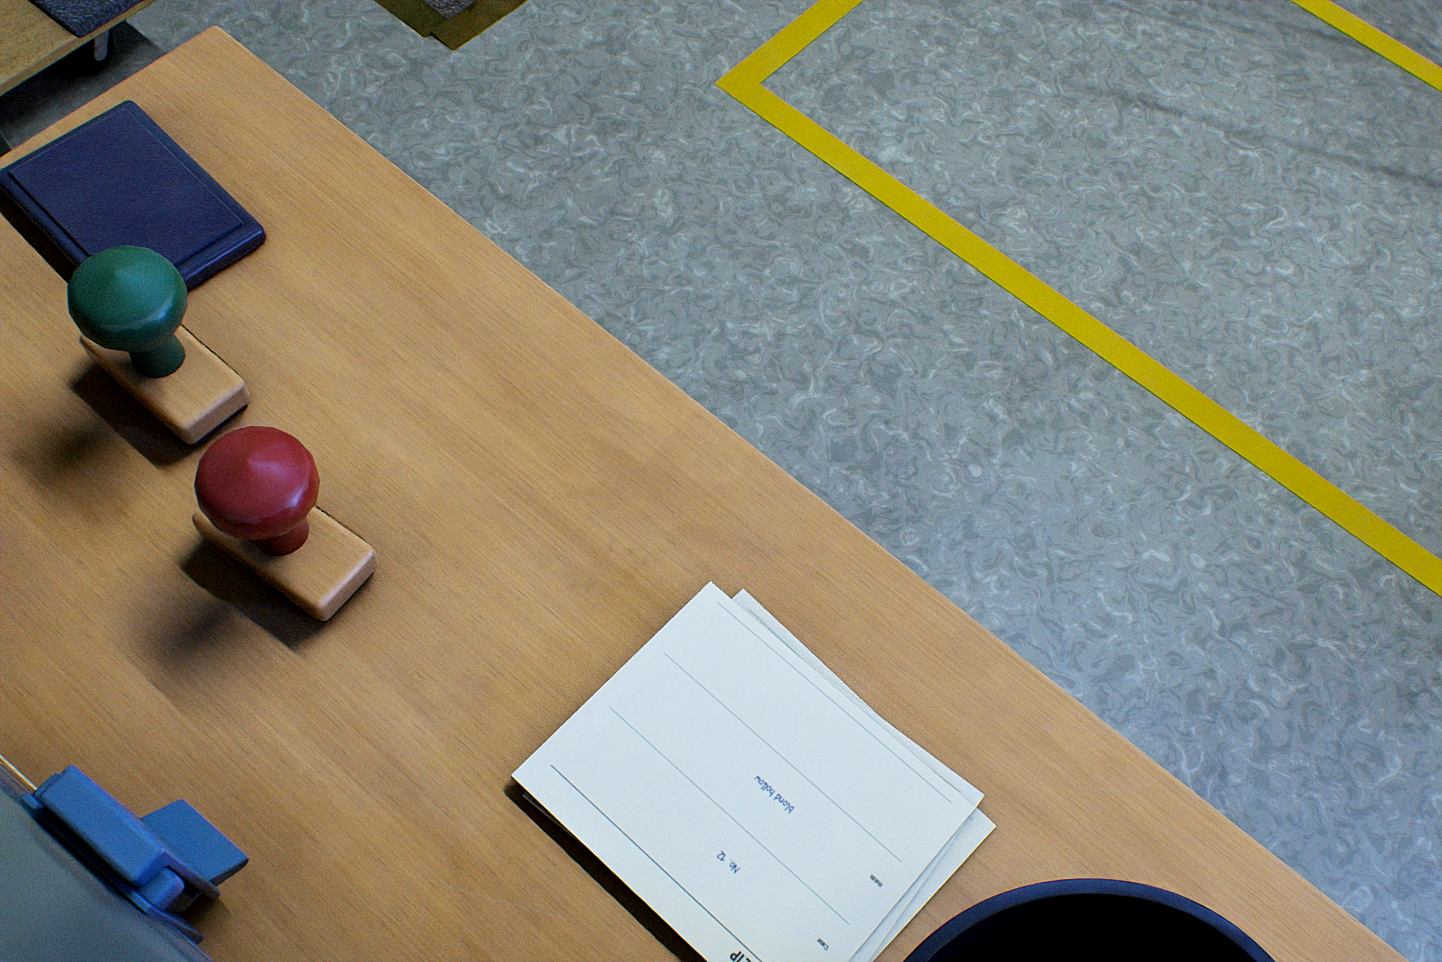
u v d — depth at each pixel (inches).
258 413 17.43
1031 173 65.36
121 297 15.33
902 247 62.55
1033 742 16.30
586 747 15.54
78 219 18.07
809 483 56.33
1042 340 60.80
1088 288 62.41
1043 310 61.56
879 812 15.49
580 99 64.97
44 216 18.12
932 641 16.79
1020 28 69.90
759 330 59.68
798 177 63.94
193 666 15.81
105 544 16.41
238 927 14.52
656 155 63.78
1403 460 59.54
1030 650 53.71
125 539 16.46
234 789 15.19
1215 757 52.32
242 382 16.92
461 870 15.01
